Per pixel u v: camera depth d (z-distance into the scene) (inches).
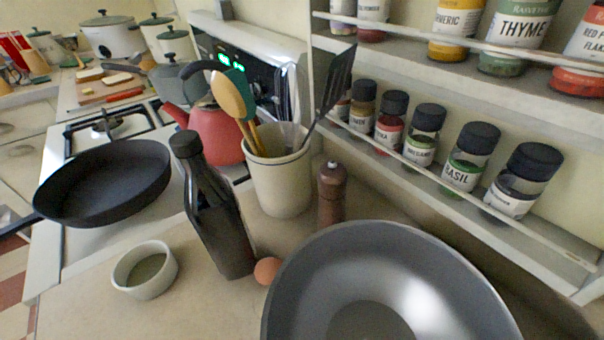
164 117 36.53
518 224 11.22
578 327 13.14
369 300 15.47
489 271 16.17
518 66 9.40
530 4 8.22
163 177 21.61
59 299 16.83
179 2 49.14
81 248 20.40
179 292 16.71
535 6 8.20
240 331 14.76
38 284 17.94
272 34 24.48
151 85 41.42
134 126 35.06
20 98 45.77
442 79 11.05
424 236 13.53
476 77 10.04
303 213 21.07
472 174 12.61
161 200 23.93
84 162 24.29
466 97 12.71
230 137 23.30
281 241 19.17
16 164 51.02
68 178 23.17
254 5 26.99
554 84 8.72
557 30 9.71
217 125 22.85
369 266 15.54
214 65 21.66
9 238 66.69
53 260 19.34
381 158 17.16
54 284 17.87
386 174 16.73
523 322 14.25
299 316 13.63
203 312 15.68
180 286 17.01
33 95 46.54
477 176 12.73
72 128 32.39
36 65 51.40
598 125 7.77
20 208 54.89
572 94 8.56
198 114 23.10
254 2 26.73
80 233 21.55
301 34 22.58
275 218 20.86
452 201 14.00
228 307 15.81
